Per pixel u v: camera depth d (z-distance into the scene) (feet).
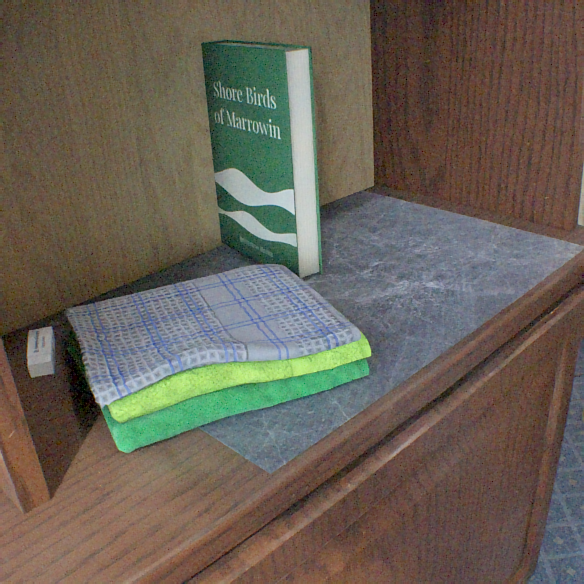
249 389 1.686
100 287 2.381
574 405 5.369
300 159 2.190
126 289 2.384
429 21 2.755
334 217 2.906
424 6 2.743
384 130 3.145
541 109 2.553
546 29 2.410
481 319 2.051
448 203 3.010
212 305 1.933
